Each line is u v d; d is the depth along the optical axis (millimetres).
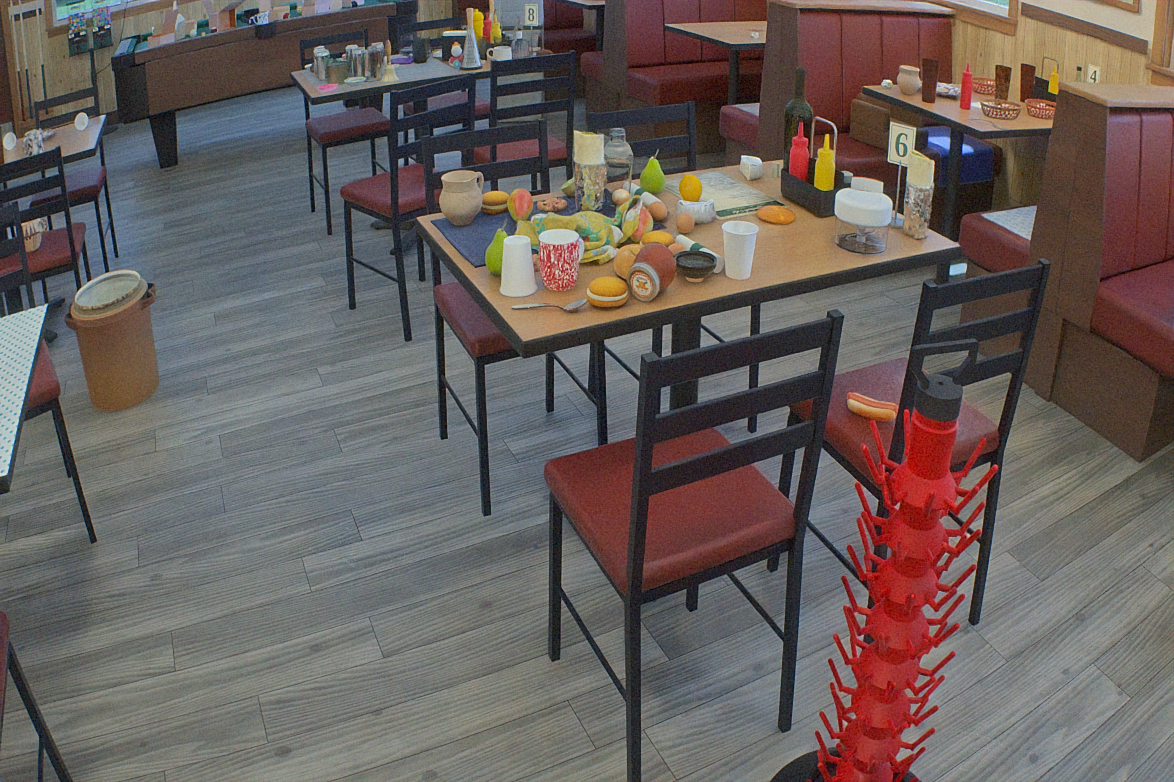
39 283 4252
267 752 1863
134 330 3063
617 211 2146
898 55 4424
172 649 2108
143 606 2233
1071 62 3881
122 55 5267
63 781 1633
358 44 6017
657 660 2138
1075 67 3865
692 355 1439
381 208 3408
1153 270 3000
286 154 6049
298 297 3938
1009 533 2502
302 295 3955
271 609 2260
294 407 3129
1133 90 2878
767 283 1936
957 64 4616
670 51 5814
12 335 1779
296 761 1849
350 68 4023
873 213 2041
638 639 1667
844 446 1999
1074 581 2302
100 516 2560
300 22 5785
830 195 2281
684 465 1540
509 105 6457
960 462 1982
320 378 3306
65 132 3673
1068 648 2085
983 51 4414
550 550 2014
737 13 5954
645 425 1457
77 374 3358
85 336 2974
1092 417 2967
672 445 1974
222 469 2798
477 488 2730
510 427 3019
